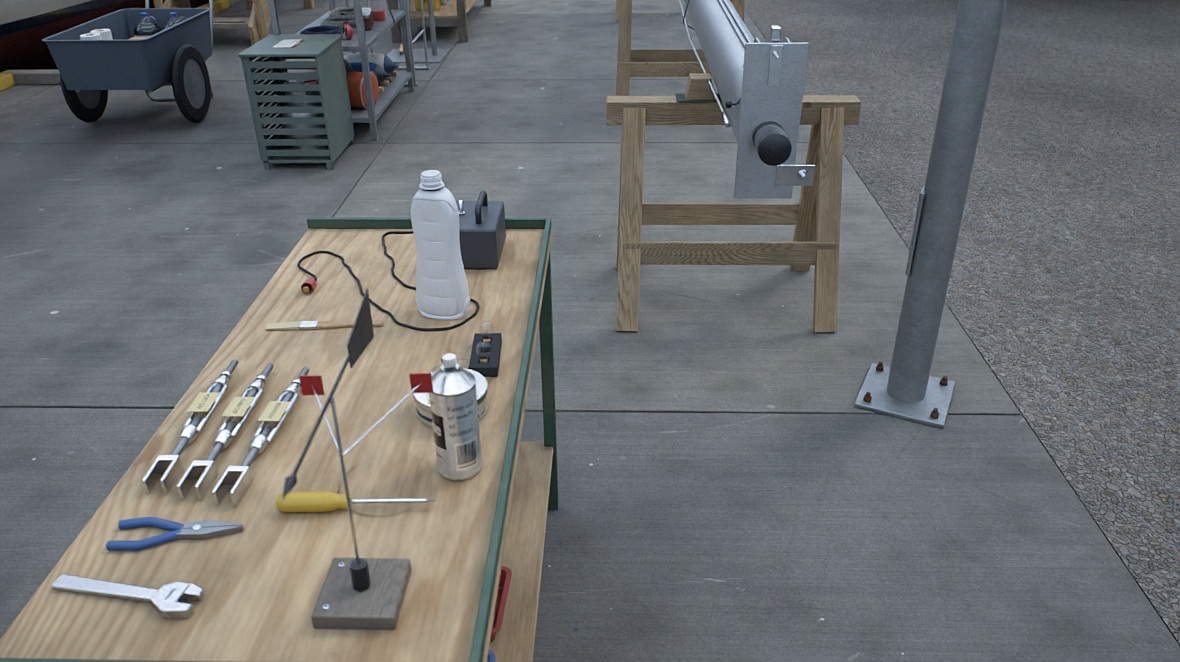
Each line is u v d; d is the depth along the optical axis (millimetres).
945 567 2303
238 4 9618
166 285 3761
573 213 4405
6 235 4240
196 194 4684
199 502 1277
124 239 4184
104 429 2868
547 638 2117
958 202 2591
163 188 4767
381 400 1498
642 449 2748
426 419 1423
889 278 3749
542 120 5778
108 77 5332
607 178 4830
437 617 1088
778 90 2394
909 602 2202
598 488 2590
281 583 1139
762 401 2968
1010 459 2687
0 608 2215
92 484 2629
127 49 5231
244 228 4284
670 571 2301
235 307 3584
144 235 4223
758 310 3517
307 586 1134
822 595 2225
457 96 6304
